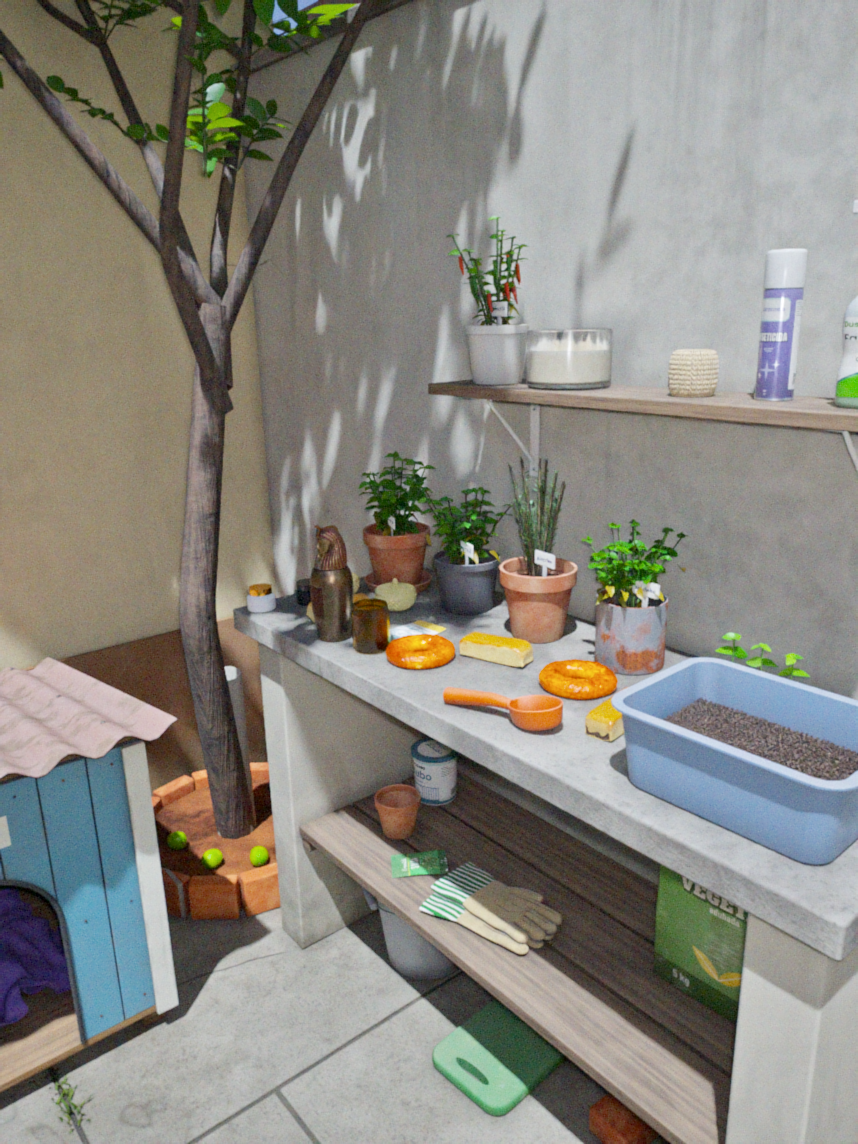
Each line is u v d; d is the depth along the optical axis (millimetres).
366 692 1547
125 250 2340
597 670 1479
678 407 1313
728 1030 1410
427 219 1940
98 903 1713
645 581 1478
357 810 2060
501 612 1854
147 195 2346
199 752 2797
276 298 2500
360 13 1854
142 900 1765
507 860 1859
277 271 2467
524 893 1700
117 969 1776
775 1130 1076
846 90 1219
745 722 1201
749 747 1135
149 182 2342
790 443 1386
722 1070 1343
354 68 2030
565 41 1564
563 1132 1616
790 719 1191
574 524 1780
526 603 1643
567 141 1604
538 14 1597
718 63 1353
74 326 2298
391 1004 1924
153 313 2422
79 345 2316
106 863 1706
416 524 2058
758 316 1385
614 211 1555
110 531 2474
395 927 1955
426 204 1932
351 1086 1723
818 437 1349
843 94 1223
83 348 2324
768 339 1268
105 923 1732
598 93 1532
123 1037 1854
